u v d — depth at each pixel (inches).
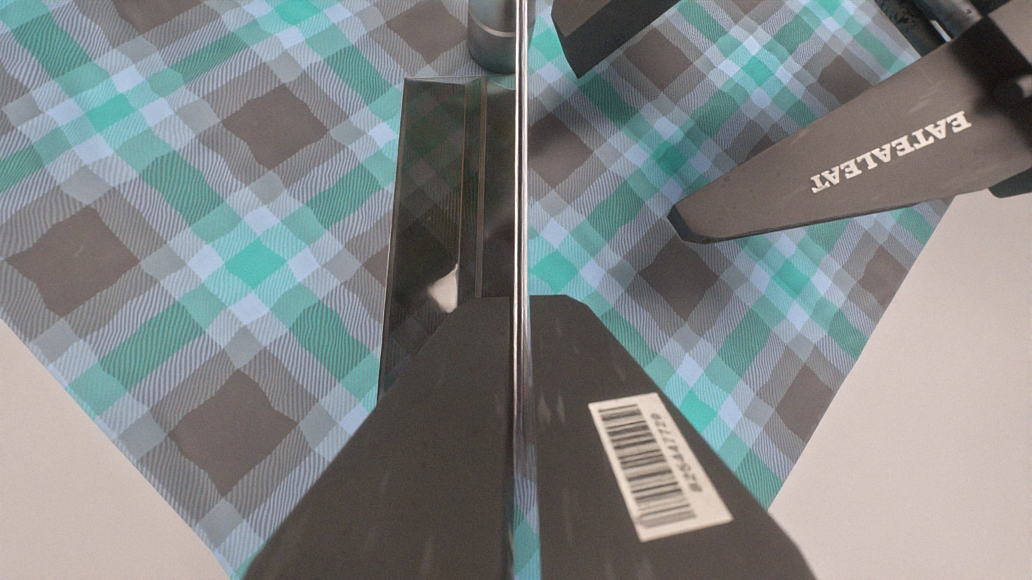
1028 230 7.80
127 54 5.53
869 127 3.32
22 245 4.73
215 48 5.71
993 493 6.30
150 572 4.30
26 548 4.16
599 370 2.74
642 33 7.22
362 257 5.43
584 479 2.05
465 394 2.60
